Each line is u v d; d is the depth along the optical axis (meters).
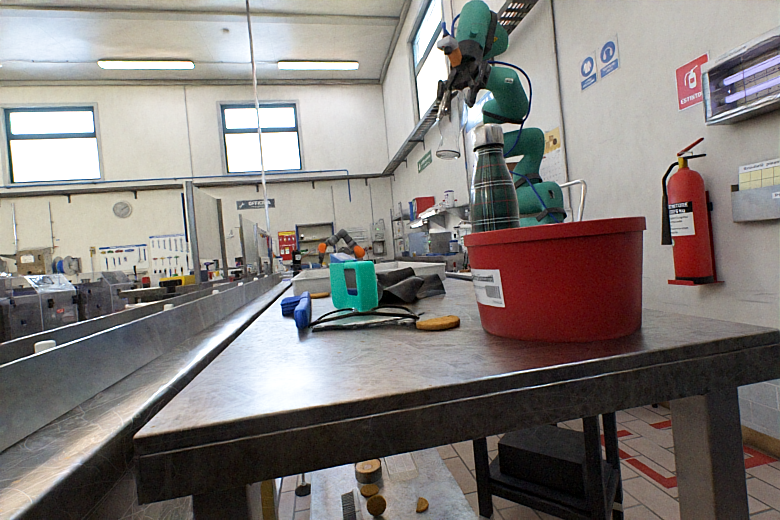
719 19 1.588
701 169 1.718
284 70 7.730
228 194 7.909
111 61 6.750
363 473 1.107
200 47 6.658
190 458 0.213
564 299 0.306
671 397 0.274
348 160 8.402
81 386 0.270
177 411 0.238
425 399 0.239
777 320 1.482
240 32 6.337
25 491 0.161
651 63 1.916
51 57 6.545
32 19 5.566
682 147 1.797
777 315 1.481
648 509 1.298
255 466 0.219
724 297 1.671
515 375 0.251
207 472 0.214
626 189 2.141
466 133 4.239
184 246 7.708
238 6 5.698
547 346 0.305
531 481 1.172
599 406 0.263
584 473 1.092
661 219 1.941
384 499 0.972
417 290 0.626
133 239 7.552
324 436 0.227
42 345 0.286
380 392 0.238
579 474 1.081
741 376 0.287
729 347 0.285
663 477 1.456
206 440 0.214
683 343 0.280
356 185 8.425
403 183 7.434
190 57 6.942
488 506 1.204
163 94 7.705
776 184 1.425
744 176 1.535
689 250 1.653
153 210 7.631
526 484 1.160
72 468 0.180
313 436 0.226
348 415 0.230
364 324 0.450
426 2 5.260
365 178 8.413
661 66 1.864
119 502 0.214
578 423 1.934
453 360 0.291
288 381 0.277
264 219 8.037
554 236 0.300
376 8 6.043
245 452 0.218
